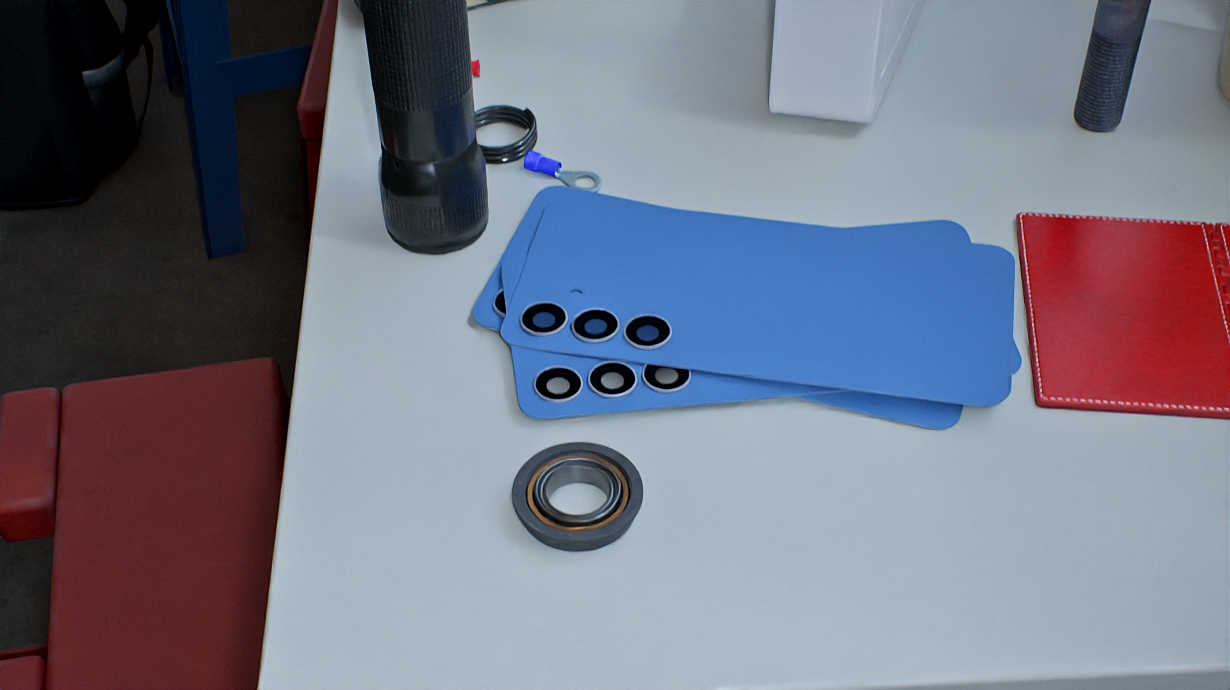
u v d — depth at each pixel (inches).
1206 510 17.52
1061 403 18.50
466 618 16.62
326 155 21.95
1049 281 19.89
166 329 62.04
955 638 16.40
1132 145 21.94
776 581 16.91
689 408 18.64
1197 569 16.97
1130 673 16.14
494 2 24.38
